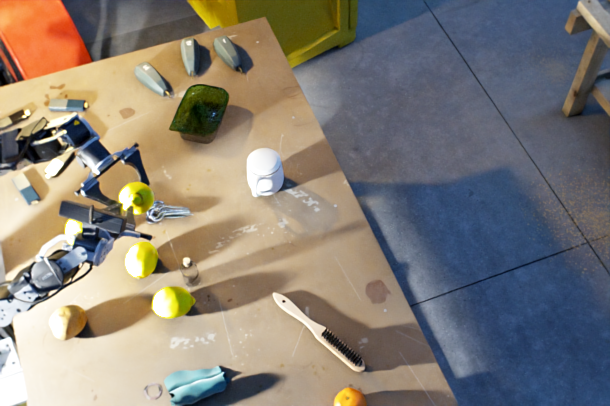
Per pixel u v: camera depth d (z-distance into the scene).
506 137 3.138
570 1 3.596
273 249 1.916
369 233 1.940
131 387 1.716
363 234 1.939
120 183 2.034
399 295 1.840
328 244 1.923
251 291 1.850
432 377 1.724
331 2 3.193
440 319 2.680
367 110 3.226
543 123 3.179
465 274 2.780
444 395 1.701
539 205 2.948
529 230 2.884
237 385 1.717
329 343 1.750
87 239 1.445
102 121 2.156
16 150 1.690
